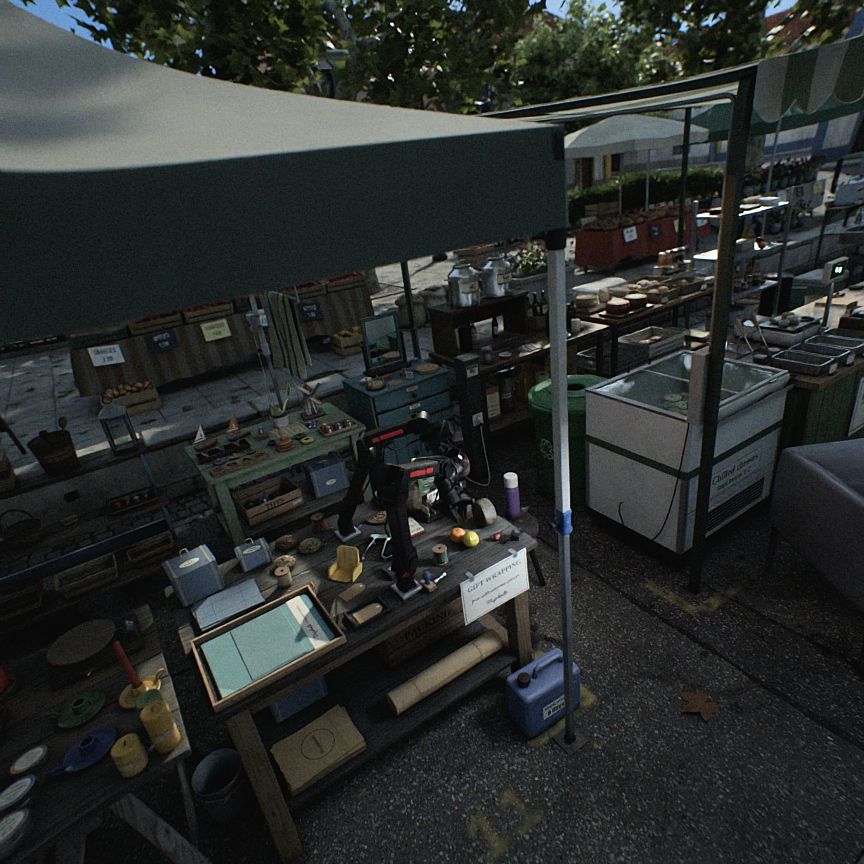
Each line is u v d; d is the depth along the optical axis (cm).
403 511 178.5
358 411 382.0
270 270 100.3
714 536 302.9
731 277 215.4
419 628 233.2
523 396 461.7
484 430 394.1
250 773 170.8
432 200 114.8
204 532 389.1
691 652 251.0
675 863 181.1
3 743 162.7
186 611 195.3
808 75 196.3
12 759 157.8
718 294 218.9
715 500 291.3
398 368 392.7
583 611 280.9
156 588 338.5
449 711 238.4
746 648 249.4
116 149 95.3
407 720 209.7
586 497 334.7
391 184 108.9
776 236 1151.2
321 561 211.9
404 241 113.9
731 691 231.2
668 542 292.4
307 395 373.3
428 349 553.2
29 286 82.8
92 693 170.8
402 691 211.2
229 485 327.2
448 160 114.0
